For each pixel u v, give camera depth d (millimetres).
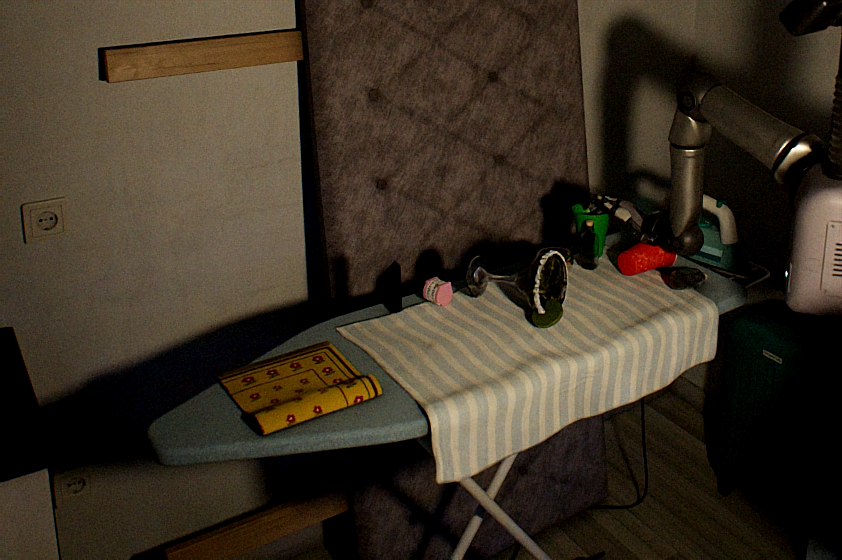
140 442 1931
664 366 1689
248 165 1986
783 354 2265
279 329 2096
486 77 2182
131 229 1849
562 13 2302
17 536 1358
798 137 1569
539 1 2262
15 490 1346
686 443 2722
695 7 2767
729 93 1661
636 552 2270
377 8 2008
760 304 2664
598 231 1933
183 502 2015
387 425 1360
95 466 1877
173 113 1865
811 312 1373
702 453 2676
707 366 2859
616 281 1859
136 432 1922
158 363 1929
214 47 1855
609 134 2638
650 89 2708
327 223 1967
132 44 1791
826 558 144
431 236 2088
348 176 1956
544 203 2283
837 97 1350
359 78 1970
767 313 2418
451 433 1389
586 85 2551
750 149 1608
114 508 1917
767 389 2307
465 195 2143
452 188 2116
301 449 1320
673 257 1903
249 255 2021
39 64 1690
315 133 1962
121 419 1897
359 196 1972
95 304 1827
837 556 140
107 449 1888
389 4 2014
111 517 1916
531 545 1785
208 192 1939
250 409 1372
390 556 2022
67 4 1704
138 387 1910
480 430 1424
